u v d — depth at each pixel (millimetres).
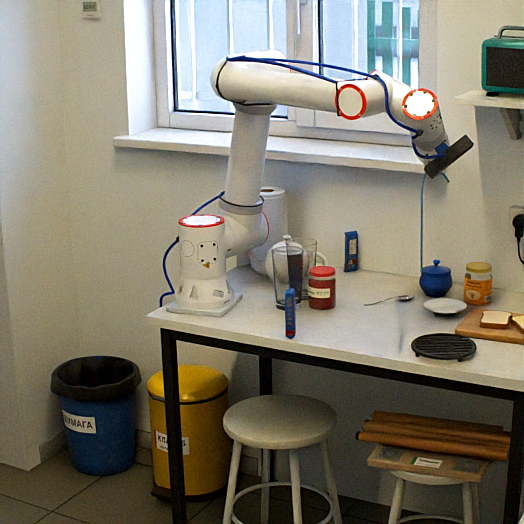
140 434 3566
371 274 2940
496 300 2706
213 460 3200
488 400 2911
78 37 3255
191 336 2639
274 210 2943
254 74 2409
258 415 2777
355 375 3100
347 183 2944
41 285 3375
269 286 2858
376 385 3074
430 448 2500
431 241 2868
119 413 3331
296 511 2689
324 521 2765
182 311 2662
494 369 2273
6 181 3163
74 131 3361
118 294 3453
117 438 3356
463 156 2757
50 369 3466
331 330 2530
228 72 2450
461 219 2808
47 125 3300
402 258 2925
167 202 3258
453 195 2801
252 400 2870
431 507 3095
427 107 2259
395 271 2946
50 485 3319
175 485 2798
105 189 3362
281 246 2830
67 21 3259
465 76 2694
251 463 3368
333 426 2712
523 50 2484
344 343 2447
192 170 3182
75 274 3521
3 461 3460
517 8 2575
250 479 3354
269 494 3257
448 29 2680
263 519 3039
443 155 2305
